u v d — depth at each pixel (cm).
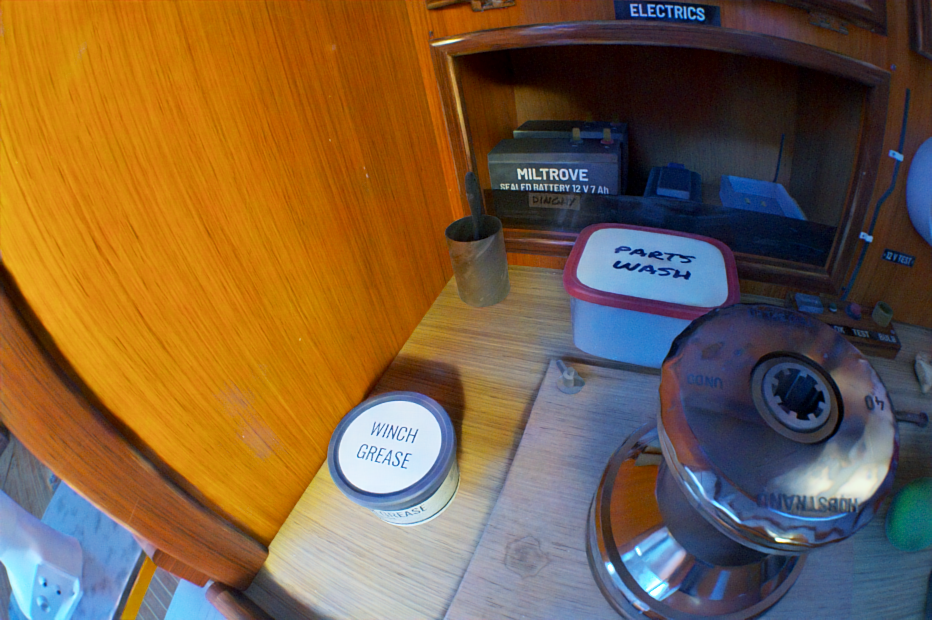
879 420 8.2
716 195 46.0
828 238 32.3
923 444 15.8
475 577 20.4
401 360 38.8
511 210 46.1
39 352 10.3
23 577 20.9
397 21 30.7
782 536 7.5
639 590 14.7
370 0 26.8
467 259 39.1
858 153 20.7
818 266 30.5
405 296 40.1
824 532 6.8
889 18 10.5
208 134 17.9
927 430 16.3
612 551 16.7
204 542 19.1
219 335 21.1
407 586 21.9
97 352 13.8
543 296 42.4
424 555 23.6
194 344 19.5
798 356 11.8
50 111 9.0
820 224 34.4
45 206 10.2
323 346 30.0
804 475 8.3
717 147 47.9
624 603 15.3
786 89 37.2
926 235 17.0
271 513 25.7
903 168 18.0
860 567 12.8
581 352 35.2
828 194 31.6
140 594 33.9
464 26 30.8
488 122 49.7
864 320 26.0
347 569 23.3
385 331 37.7
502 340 38.4
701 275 29.0
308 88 23.9
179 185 17.1
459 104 35.7
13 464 140.8
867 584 11.5
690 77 44.1
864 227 24.1
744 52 21.1
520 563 20.6
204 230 19.2
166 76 14.3
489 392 33.8
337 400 32.2
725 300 26.2
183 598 63.1
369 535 25.2
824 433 9.2
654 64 45.5
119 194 13.9
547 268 46.2
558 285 43.4
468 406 33.0
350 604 21.2
